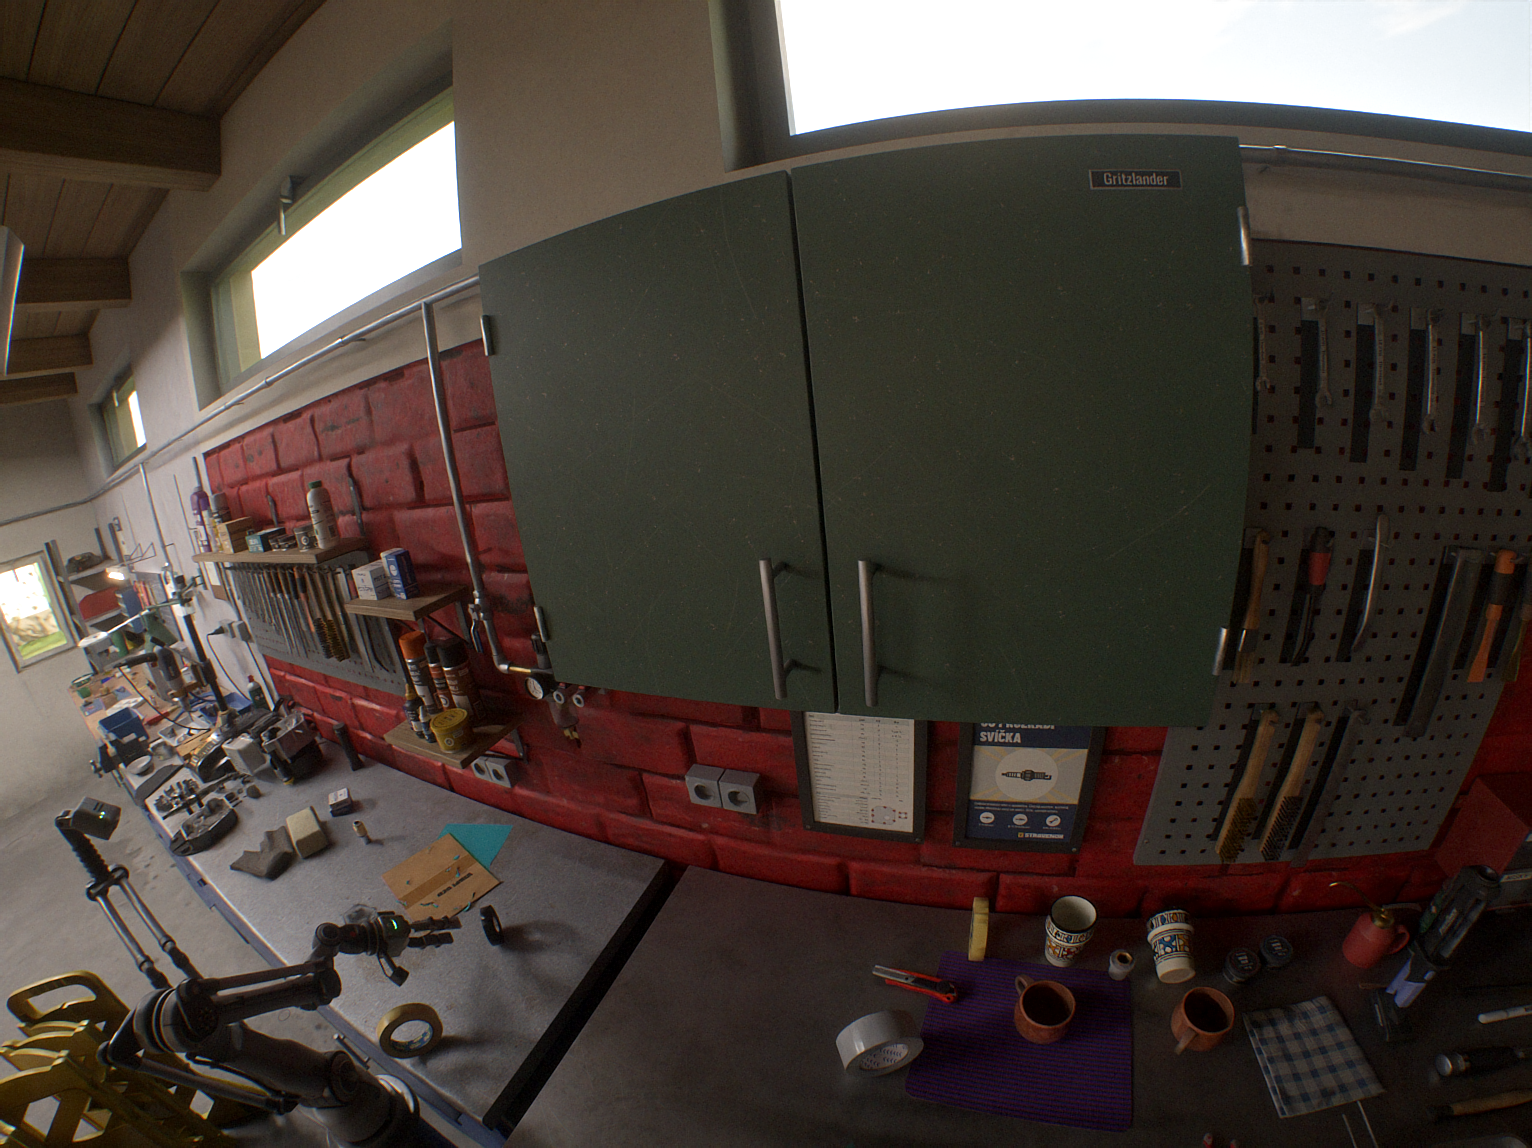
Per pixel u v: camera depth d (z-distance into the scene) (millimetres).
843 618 567
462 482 1037
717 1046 734
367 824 1260
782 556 566
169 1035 297
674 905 1042
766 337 500
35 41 460
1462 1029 412
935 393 470
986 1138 540
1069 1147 499
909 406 481
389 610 1001
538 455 624
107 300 1390
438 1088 616
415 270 1017
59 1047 574
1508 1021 384
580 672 713
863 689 586
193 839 1048
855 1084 654
